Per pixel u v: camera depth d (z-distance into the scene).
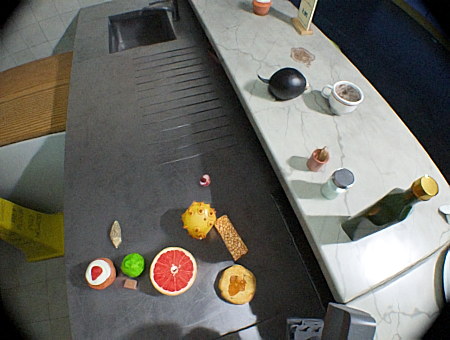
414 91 2.252
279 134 0.569
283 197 0.670
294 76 0.560
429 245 0.433
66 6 1.226
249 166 0.730
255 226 0.636
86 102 0.863
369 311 0.377
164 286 0.515
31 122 0.965
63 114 0.986
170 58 0.994
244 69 0.688
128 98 0.872
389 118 0.604
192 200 0.671
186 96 0.874
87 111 0.840
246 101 0.625
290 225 0.634
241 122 0.818
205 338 0.503
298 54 0.731
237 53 0.728
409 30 2.952
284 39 0.775
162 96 0.878
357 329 0.239
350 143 0.559
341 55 0.740
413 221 0.460
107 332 0.501
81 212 0.648
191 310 0.533
